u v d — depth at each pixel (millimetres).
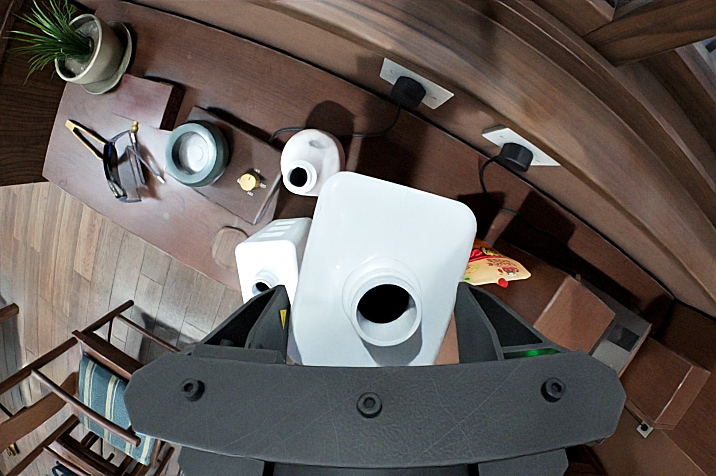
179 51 456
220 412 54
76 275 1369
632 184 234
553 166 364
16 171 638
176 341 1423
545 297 331
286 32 374
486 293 113
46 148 726
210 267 533
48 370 1535
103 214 517
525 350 91
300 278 132
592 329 326
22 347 1513
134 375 60
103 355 988
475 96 226
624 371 497
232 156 458
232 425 52
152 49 454
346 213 124
